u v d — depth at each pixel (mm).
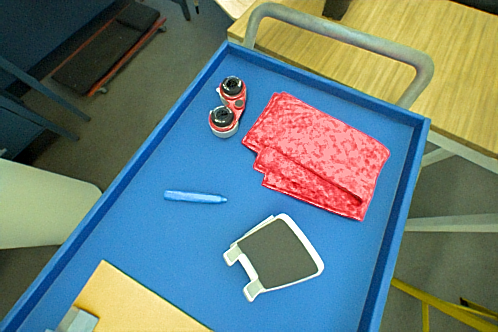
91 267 308
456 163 1241
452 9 552
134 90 1493
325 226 323
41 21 1398
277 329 276
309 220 327
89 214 313
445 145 450
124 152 1311
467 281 1016
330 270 301
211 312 285
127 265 308
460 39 511
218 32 1698
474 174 1214
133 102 1454
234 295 291
